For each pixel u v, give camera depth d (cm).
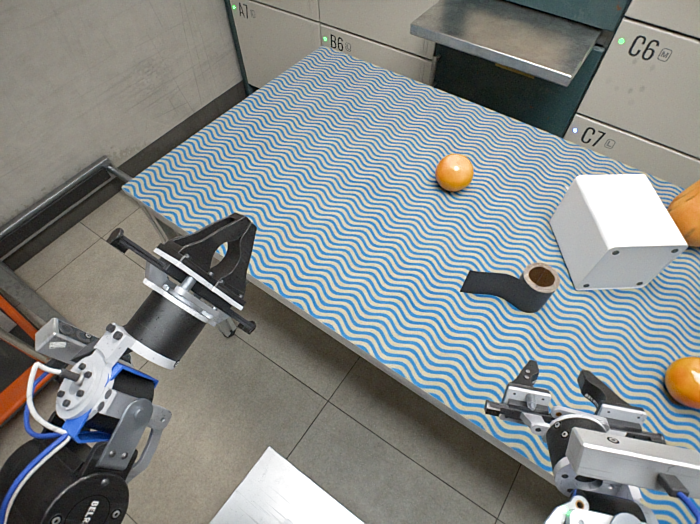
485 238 78.6
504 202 83.7
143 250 33.0
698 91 103.5
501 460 124.0
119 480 31.7
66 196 162.6
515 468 122.7
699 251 76.8
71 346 37.6
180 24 172.7
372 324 68.6
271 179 87.6
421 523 114.9
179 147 93.5
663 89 107.9
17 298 107.3
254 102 102.8
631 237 62.3
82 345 38.2
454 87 144.3
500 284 68.5
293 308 76.1
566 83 96.5
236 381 138.1
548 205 83.3
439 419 130.9
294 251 77.0
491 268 74.8
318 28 160.1
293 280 73.5
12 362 124.6
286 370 140.2
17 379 121.8
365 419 131.1
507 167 89.5
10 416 116.9
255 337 147.0
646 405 60.8
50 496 28.2
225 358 142.6
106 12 146.1
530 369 47.3
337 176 88.0
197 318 35.8
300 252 76.9
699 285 72.5
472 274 67.1
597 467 28.3
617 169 89.2
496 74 132.2
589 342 66.6
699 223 70.6
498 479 121.1
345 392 135.9
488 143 93.9
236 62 208.4
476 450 125.7
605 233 63.1
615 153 127.5
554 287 64.3
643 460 27.6
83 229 175.0
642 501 53.7
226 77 207.8
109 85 160.1
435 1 126.9
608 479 28.3
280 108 101.4
